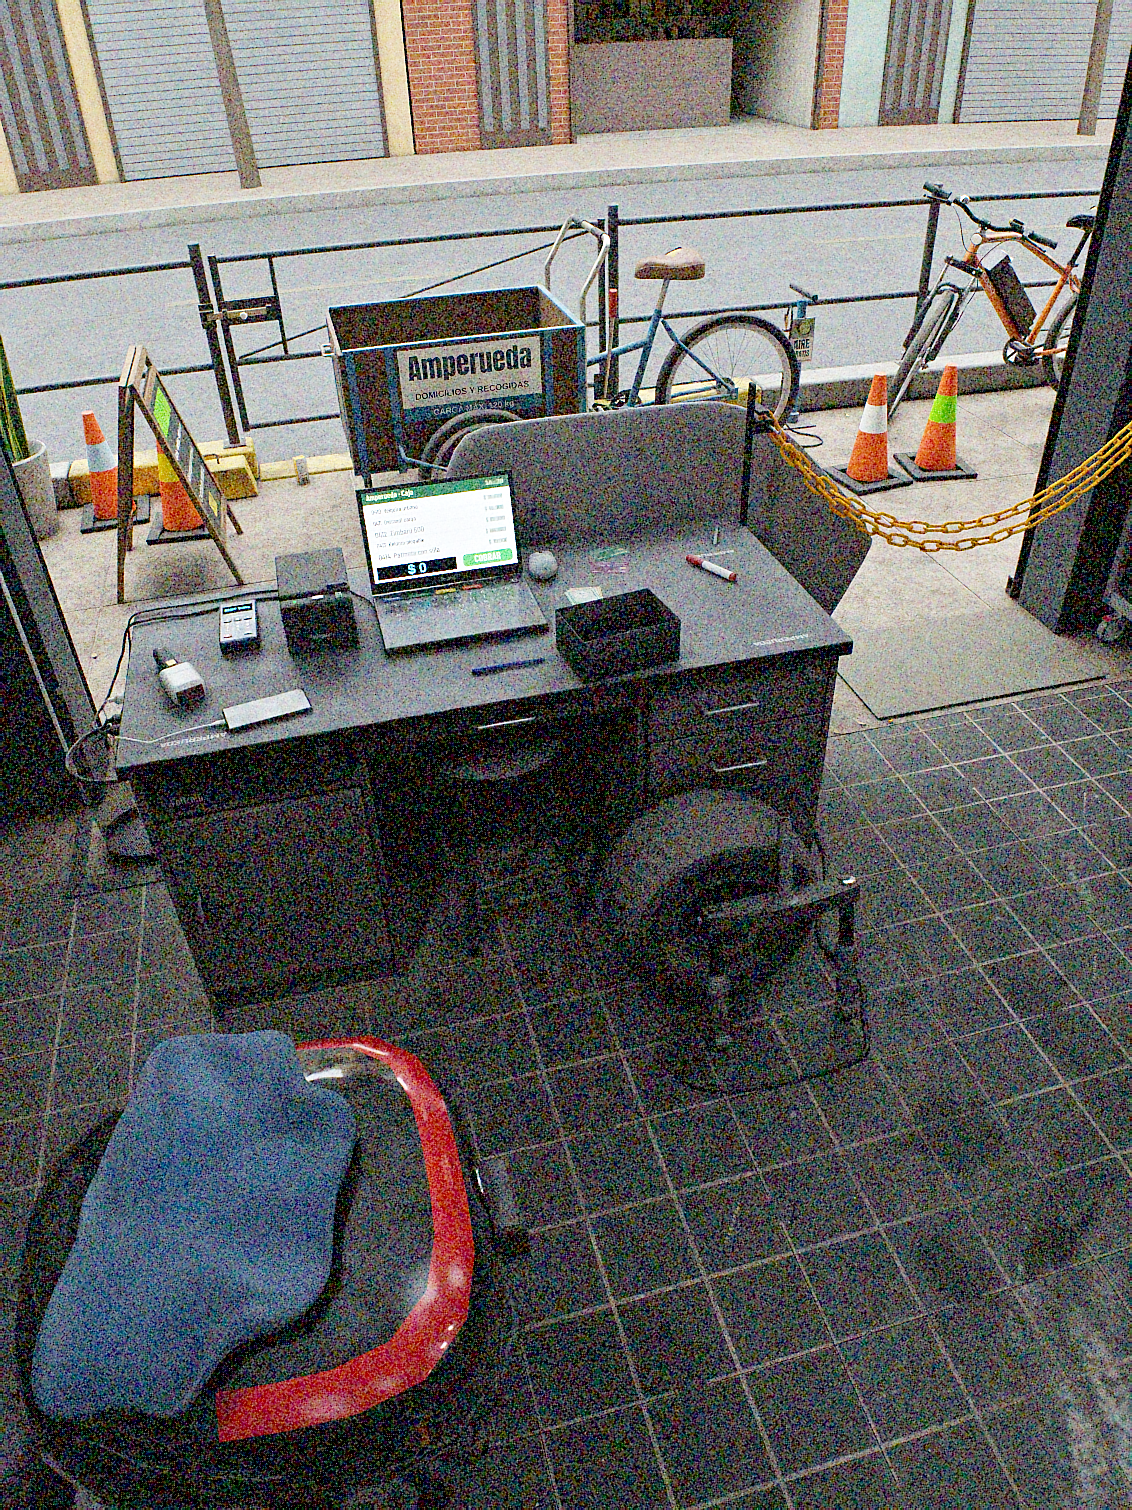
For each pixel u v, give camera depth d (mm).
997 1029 2207
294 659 2093
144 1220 864
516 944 2448
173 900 2064
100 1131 984
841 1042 2197
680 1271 1820
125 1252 833
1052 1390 1633
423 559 2246
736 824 2087
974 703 3159
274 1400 794
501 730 2250
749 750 2220
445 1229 899
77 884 2643
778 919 2064
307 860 2091
